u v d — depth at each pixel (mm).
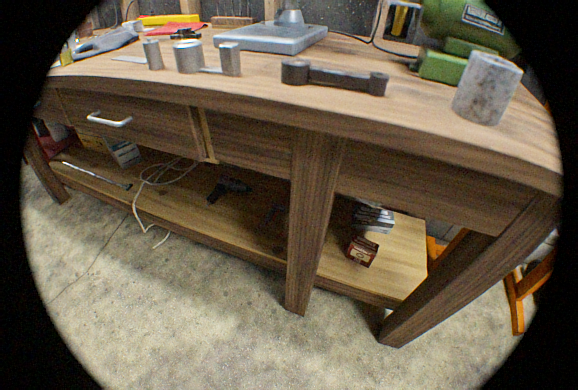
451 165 338
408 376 793
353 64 478
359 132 317
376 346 876
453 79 414
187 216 1009
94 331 839
